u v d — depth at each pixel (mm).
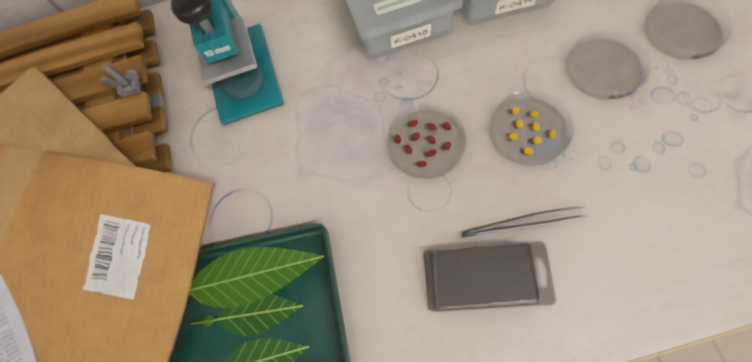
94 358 326
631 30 423
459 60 427
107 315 335
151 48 443
